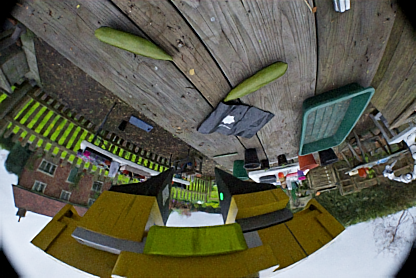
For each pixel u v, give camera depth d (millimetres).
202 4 127
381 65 392
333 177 2886
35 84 767
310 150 458
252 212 57
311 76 209
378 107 575
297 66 198
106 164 1122
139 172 1342
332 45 135
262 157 643
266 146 526
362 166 1087
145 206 51
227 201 73
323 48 147
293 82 235
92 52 173
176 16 143
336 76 187
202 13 140
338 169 2918
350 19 81
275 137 454
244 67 225
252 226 52
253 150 537
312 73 202
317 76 206
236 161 684
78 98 1199
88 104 1324
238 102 315
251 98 298
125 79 252
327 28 114
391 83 354
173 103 330
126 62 212
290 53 178
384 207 1548
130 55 199
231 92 265
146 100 320
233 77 250
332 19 97
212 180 4364
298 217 53
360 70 148
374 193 2146
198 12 138
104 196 50
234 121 372
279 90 263
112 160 1173
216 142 516
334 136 393
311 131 394
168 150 2559
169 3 124
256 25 148
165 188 81
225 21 150
